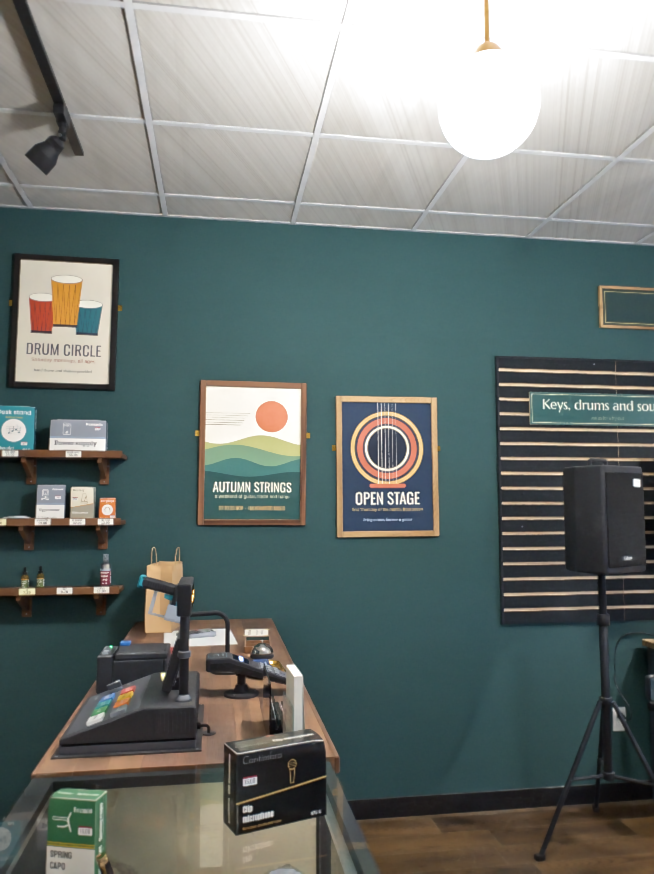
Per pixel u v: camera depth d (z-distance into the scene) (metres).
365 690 3.432
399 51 2.218
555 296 3.763
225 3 2.006
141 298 3.428
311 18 2.068
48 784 1.394
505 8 2.027
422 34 2.132
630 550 3.109
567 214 3.467
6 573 3.228
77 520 3.123
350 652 3.437
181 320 3.448
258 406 3.460
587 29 2.116
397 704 3.450
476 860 2.980
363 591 3.472
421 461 3.563
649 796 3.592
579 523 3.135
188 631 1.626
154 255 3.455
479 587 3.563
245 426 3.442
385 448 3.540
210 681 2.173
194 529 3.373
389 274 3.631
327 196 3.261
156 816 1.456
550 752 3.547
